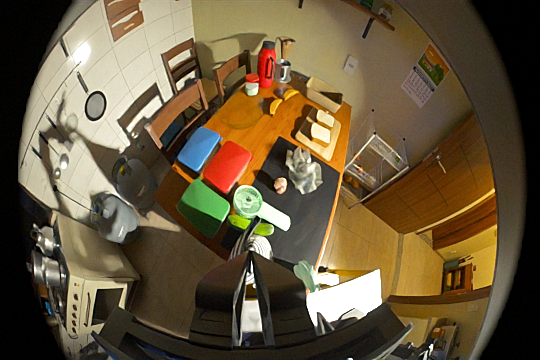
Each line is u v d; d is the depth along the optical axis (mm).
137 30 426
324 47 744
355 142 1202
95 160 560
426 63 373
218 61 1176
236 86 915
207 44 1038
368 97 842
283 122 745
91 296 241
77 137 325
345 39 628
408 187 955
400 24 335
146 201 1007
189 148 525
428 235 1540
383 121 866
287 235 528
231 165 525
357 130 1076
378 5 334
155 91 950
